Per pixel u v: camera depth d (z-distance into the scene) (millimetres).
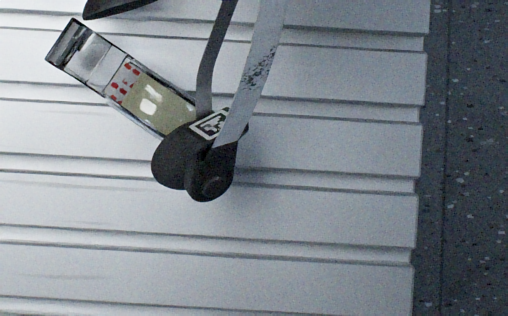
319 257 661
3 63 651
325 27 651
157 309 663
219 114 550
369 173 651
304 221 651
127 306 663
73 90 663
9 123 651
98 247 652
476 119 1377
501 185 1377
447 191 1377
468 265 1377
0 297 663
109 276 651
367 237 651
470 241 1377
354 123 651
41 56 651
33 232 663
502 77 1377
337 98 651
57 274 651
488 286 1377
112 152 651
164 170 565
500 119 1377
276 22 475
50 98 663
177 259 651
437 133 1377
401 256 663
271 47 485
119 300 651
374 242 651
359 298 651
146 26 663
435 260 1377
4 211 651
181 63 651
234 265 651
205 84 544
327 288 651
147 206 651
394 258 663
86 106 651
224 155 553
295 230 651
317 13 651
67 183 651
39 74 651
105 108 651
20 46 651
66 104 651
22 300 663
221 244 663
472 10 1377
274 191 651
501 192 1377
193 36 663
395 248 652
